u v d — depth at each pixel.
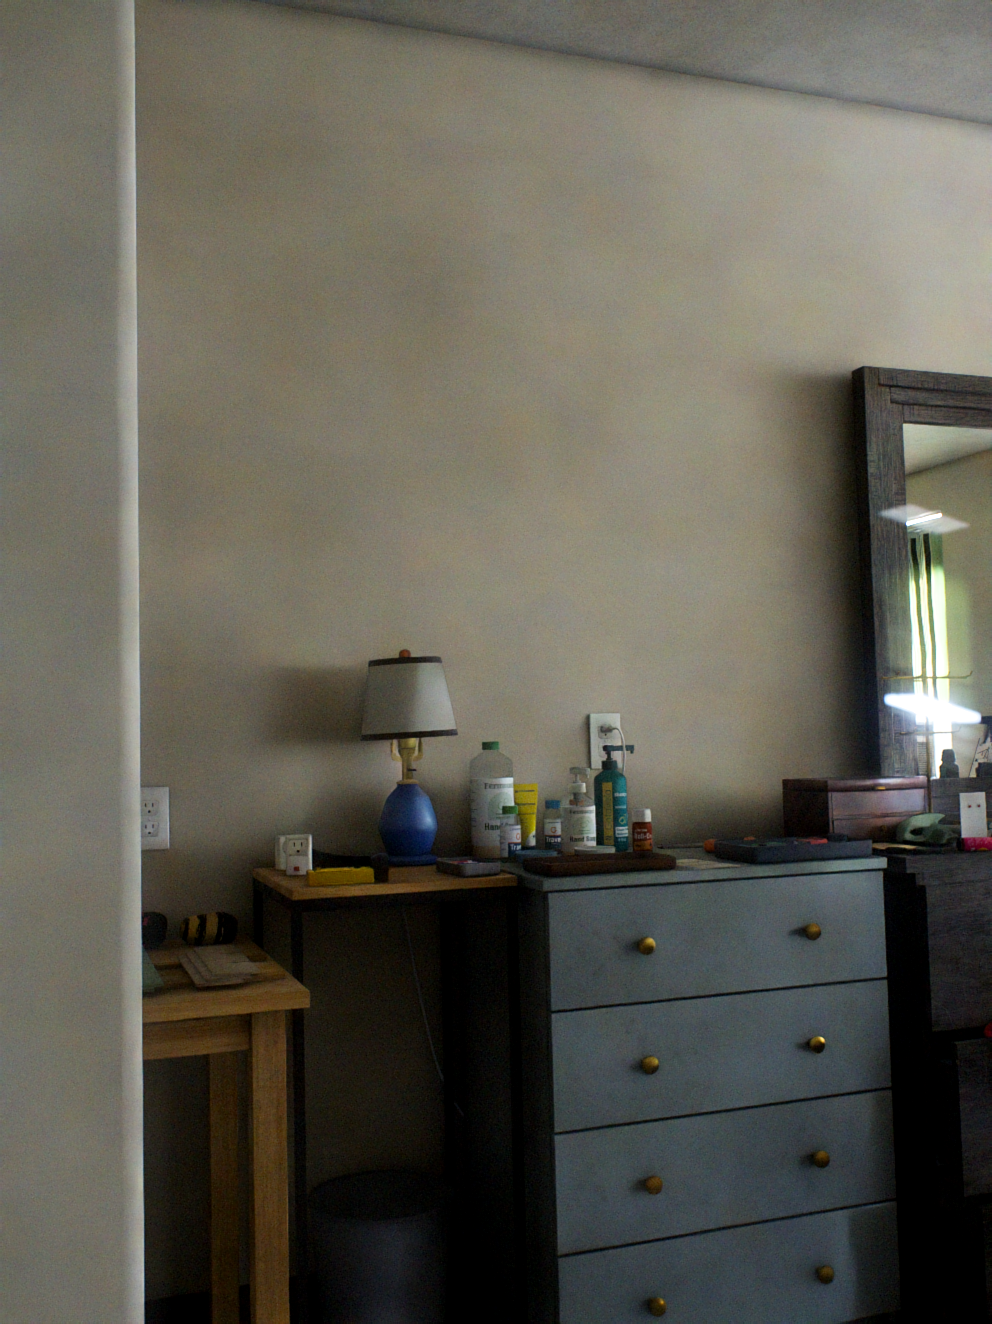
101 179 0.181
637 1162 2.143
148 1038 1.813
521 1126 2.156
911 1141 2.345
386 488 2.583
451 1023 2.523
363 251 2.599
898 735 2.869
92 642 0.176
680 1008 2.187
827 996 2.285
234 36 2.539
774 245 2.928
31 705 0.173
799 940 2.273
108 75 0.182
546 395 2.714
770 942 2.254
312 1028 2.463
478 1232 2.451
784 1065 2.247
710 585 2.815
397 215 2.629
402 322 2.617
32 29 0.179
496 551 2.653
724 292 2.876
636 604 2.752
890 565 2.892
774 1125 2.233
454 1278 2.492
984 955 2.354
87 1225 0.171
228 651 2.456
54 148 0.179
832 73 2.893
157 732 2.403
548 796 2.656
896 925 2.385
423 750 2.573
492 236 2.696
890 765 2.847
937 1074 2.323
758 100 2.939
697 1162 2.179
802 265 2.950
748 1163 2.211
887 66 2.868
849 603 2.933
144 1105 2.352
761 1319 2.200
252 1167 1.846
